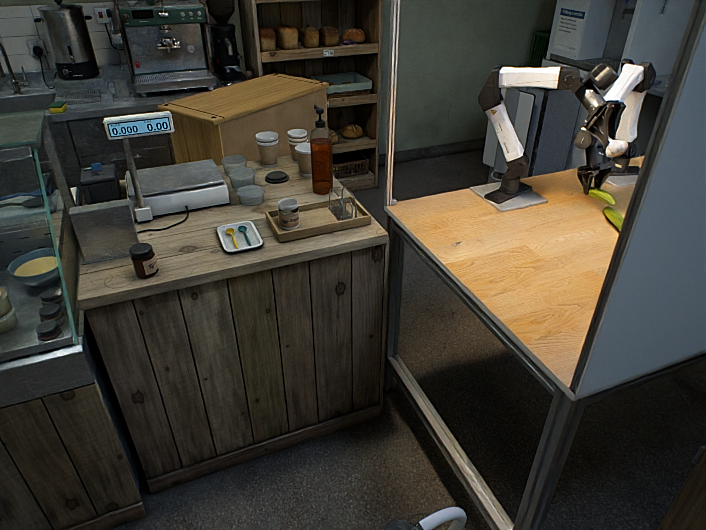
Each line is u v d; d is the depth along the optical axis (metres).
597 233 1.650
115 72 3.324
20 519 1.610
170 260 1.541
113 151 2.981
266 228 1.706
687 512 1.255
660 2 3.215
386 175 1.756
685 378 2.365
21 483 1.540
